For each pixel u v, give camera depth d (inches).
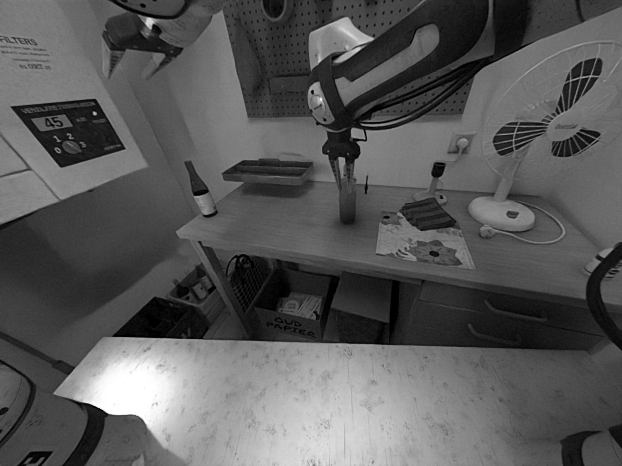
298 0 27.58
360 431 16.48
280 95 35.02
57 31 23.81
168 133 47.13
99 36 37.54
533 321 22.80
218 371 20.48
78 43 25.47
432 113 30.60
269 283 54.46
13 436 9.65
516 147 23.55
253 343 22.47
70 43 24.85
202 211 33.05
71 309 38.71
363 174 39.87
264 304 53.02
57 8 23.60
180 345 22.74
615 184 23.89
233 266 63.98
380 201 34.94
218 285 39.37
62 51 24.35
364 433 16.37
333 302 40.97
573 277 20.68
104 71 16.19
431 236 26.88
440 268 22.57
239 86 36.86
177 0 9.19
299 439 16.31
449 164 34.69
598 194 25.63
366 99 11.56
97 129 28.03
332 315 55.74
